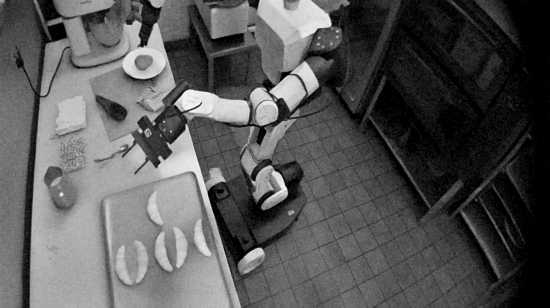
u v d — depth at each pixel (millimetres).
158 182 1165
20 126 1182
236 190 2030
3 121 1034
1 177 949
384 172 2346
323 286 1867
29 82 1317
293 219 1924
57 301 931
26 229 1061
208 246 1044
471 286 1842
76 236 1054
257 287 1859
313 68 899
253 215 1933
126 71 1464
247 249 1769
